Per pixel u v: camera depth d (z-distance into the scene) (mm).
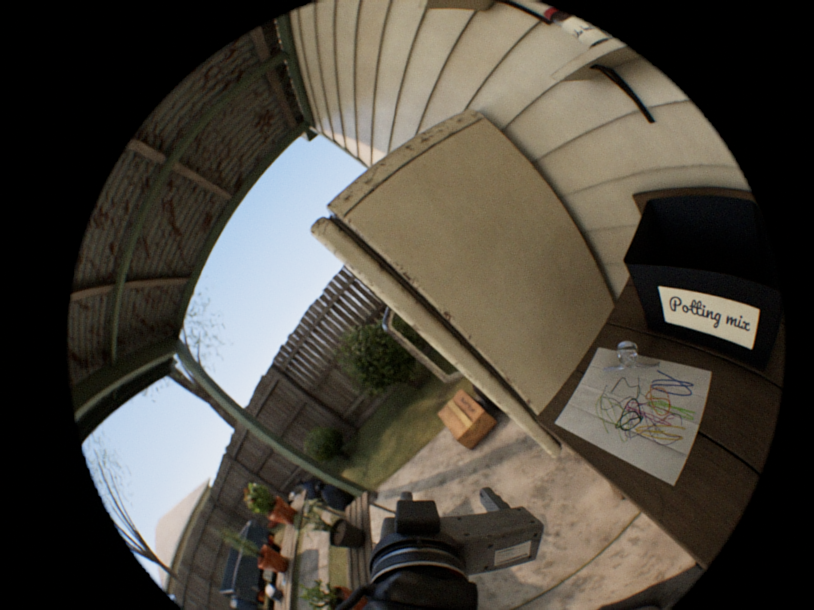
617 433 225
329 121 930
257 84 328
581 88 165
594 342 360
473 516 155
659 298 198
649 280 197
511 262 543
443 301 528
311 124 1005
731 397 73
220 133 461
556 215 540
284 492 3394
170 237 655
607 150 284
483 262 527
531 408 690
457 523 145
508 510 158
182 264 921
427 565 88
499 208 501
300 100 703
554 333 629
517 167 480
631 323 304
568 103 237
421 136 411
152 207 346
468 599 64
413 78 404
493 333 578
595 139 285
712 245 124
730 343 86
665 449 146
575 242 576
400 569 86
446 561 91
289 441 3188
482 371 597
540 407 688
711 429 91
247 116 527
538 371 647
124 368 437
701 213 113
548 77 190
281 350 2857
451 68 307
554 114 301
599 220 511
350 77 459
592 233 590
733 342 79
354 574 719
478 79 311
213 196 845
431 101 502
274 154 1017
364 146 1078
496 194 490
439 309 533
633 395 236
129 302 460
